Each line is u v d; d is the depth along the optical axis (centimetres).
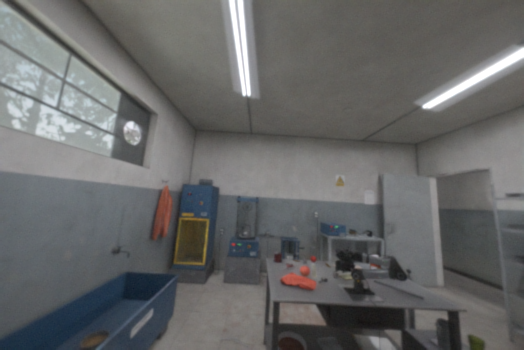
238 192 365.5
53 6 118.8
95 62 153.4
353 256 126.4
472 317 236.9
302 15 137.3
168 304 178.2
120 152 196.9
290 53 172.9
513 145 238.5
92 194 155.1
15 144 104.7
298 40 158.6
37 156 115.4
